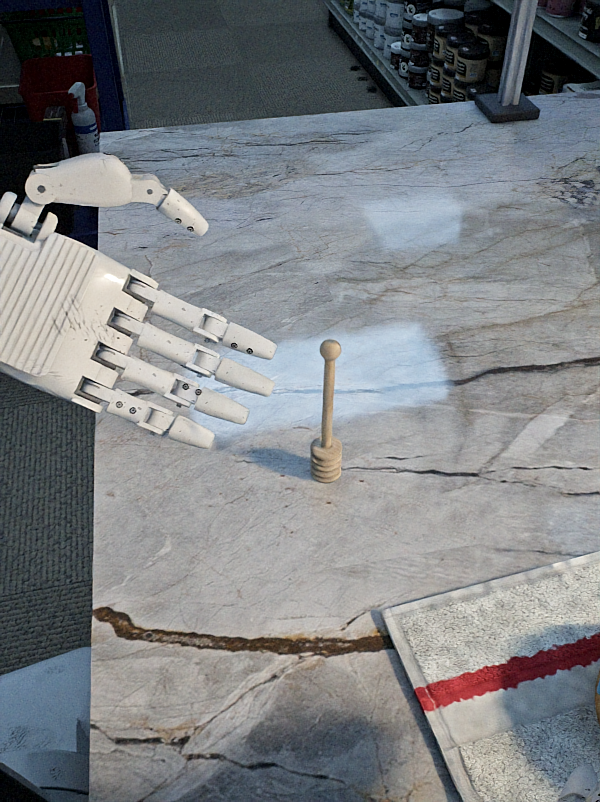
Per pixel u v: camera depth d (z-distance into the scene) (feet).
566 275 2.170
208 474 1.625
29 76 7.668
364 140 2.838
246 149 2.789
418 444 1.685
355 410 1.767
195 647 1.329
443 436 1.703
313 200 2.504
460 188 2.557
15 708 2.618
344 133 2.885
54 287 1.244
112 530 1.517
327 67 10.535
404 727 1.224
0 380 5.750
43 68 7.726
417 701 1.255
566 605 1.371
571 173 2.630
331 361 1.398
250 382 1.377
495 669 1.282
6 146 6.242
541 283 2.141
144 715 1.241
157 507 1.559
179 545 1.489
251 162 2.711
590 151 2.754
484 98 3.023
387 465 1.640
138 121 9.242
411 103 8.562
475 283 2.144
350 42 10.922
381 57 9.449
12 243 1.214
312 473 1.612
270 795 1.150
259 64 10.640
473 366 1.879
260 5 12.660
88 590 4.391
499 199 2.499
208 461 1.652
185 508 1.557
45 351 1.241
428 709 1.232
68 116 7.209
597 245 2.286
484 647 1.311
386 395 1.804
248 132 2.898
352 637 1.341
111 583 1.427
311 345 1.945
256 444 1.689
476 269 2.196
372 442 1.691
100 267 1.287
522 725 1.212
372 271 2.193
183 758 1.191
